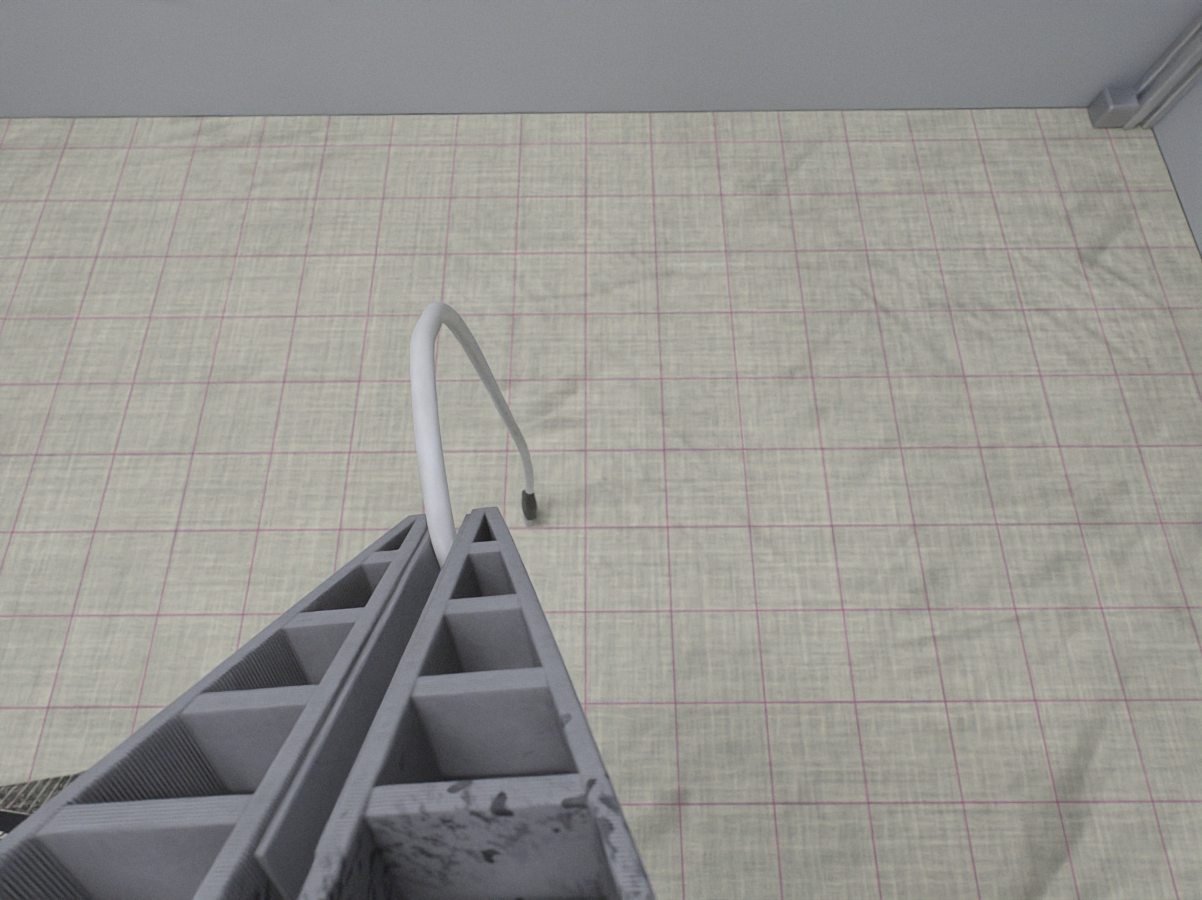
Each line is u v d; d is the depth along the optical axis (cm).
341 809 5.8
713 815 30.2
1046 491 35.3
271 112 44.4
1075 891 29.1
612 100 43.7
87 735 31.5
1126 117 43.0
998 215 41.5
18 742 31.4
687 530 34.7
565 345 38.5
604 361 38.2
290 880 6.0
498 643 8.5
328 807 6.7
